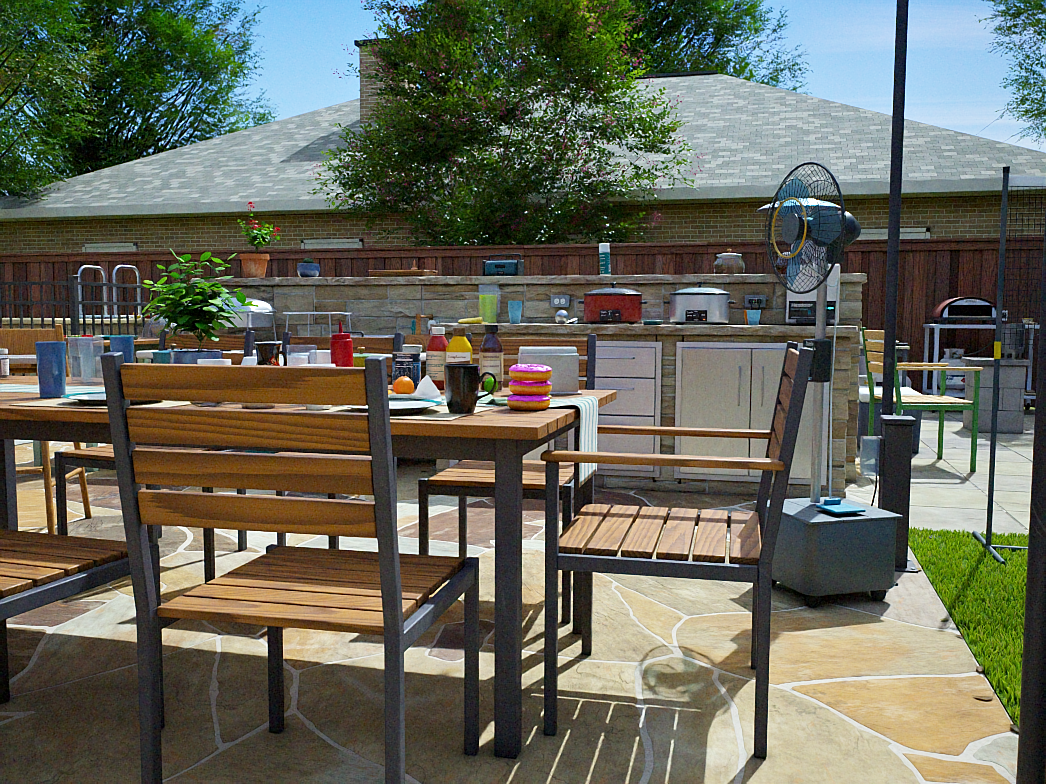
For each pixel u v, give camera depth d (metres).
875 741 2.141
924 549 3.842
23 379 3.240
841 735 2.171
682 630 2.894
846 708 2.320
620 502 4.887
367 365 1.459
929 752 2.093
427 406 2.152
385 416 1.479
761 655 2.035
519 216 12.833
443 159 13.010
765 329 4.952
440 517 4.504
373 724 2.218
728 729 2.200
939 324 9.565
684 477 5.147
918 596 3.257
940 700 2.371
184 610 1.674
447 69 12.742
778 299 5.530
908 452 3.560
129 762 2.026
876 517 3.122
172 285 2.573
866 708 2.321
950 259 10.302
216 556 3.759
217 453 1.569
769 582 2.019
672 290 5.689
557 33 11.758
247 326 5.950
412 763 2.026
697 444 5.095
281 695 2.169
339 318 6.268
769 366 4.963
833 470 4.952
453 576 2.040
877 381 9.312
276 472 1.550
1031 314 10.123
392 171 13.701
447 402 2.130
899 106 3.971
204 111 26.789
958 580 3.393
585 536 2.242
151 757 1.692
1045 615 1.715
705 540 2.207
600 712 2.292
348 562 1.996
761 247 10.774
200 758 2.046
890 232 4.025
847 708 2.320
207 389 1.542
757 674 2.041
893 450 3.573
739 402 4.976
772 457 2.296
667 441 5.168
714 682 2.489
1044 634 1.718
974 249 10.200
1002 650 2.726
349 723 2.223
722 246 10.886
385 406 1.478
